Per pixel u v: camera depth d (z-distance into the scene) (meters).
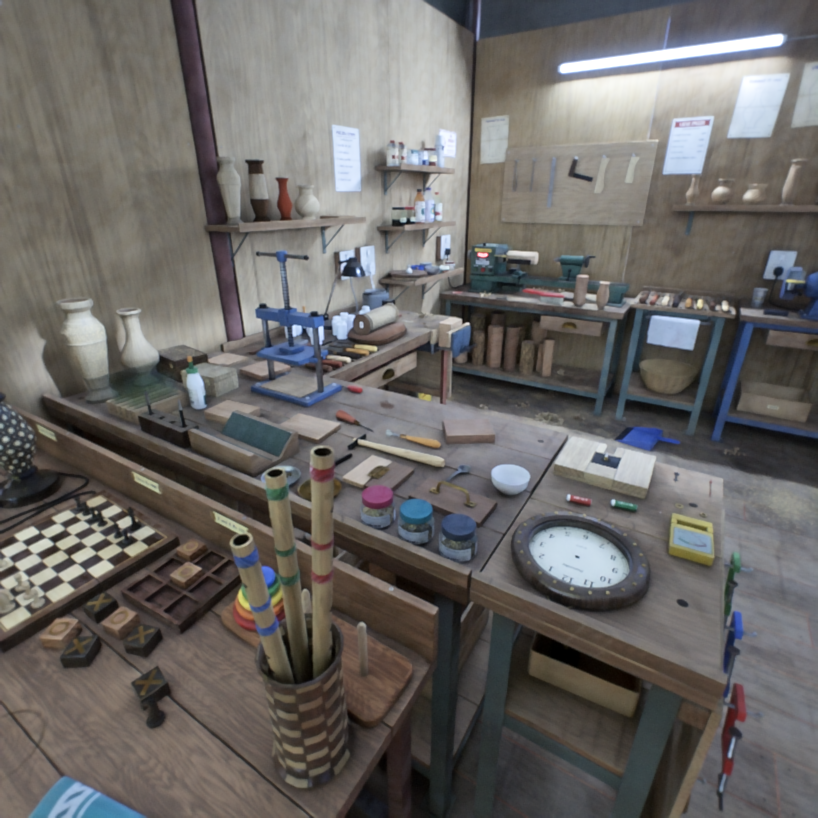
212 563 0.897
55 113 1.385
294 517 0.983
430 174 3.176
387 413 1.425
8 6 1.251
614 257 3.297
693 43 2.697
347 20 2.264
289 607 0.516
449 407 1.464
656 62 2.812
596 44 2.933
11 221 1.352
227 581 0.841
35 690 0.679
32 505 1.087
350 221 2.281
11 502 1.071
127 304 1.675
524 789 1.212
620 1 2.818
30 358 1.462
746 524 2.187
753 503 2.337
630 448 2.848
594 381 3.395
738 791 1.207
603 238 3.292
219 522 0.920
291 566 0.495
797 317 2.532
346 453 1.204
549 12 3.020
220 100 1.807
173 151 1.698
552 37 3.040
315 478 0.416
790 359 2.974
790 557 1.986
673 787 0.791
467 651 1.348
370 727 0.630
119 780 0.574
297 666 0.556
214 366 1.613
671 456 2.759
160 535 0.953
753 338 3.038
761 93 2.621
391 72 2.616
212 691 0.677
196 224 1.832
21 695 0.672
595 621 0.690
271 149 2.052
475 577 0.770
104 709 0.653
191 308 1.890
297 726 0.524
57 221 1.445
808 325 2.462
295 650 0.544
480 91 3.377
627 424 3.147
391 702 0.650
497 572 0.821
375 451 1.213
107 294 1.611
